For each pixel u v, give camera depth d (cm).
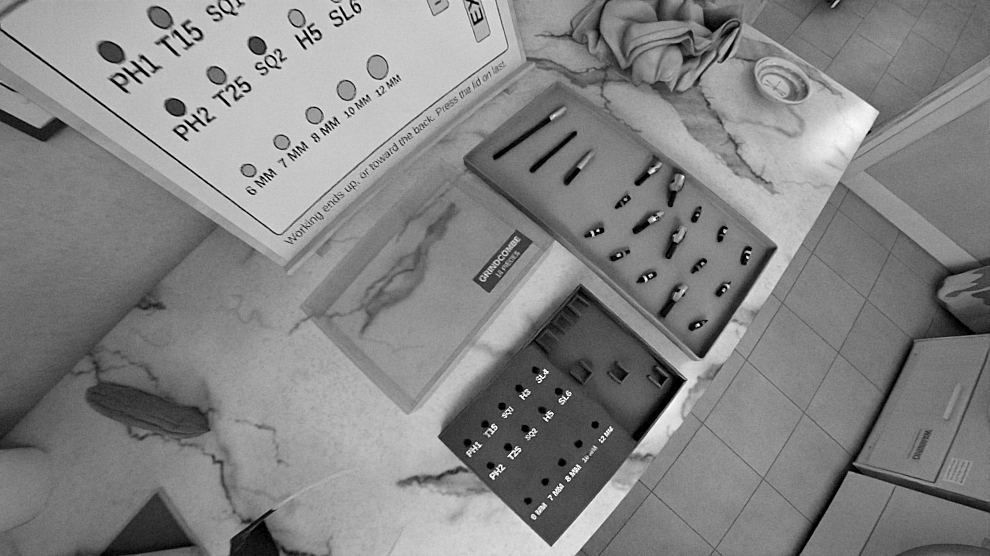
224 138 25.0
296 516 29.8
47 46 15.9
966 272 117.9
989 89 85.6
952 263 126.7
